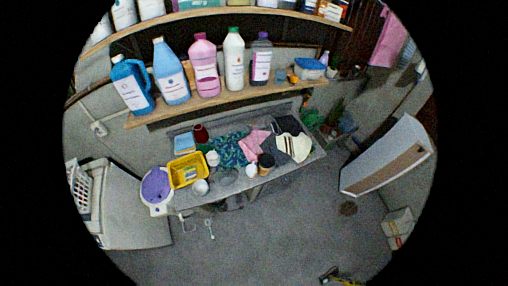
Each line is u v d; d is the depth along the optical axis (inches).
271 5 12.84
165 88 16.84
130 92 14.33
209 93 20.34
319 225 49.24
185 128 33.72
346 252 39.80
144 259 33.91
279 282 34.56
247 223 50.15
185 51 19.29
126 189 29.50
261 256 41.79
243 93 21.96
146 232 29.87
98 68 13.70
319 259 39.66
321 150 34.63
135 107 16.38
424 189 27.85
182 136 32.61
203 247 42.56
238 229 48.41
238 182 28.50
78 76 11.44
